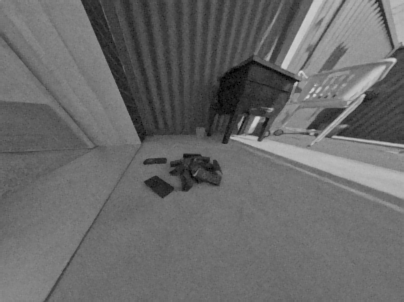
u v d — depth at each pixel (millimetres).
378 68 603
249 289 128
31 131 406
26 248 148
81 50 351
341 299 126
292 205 264
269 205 259
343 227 216
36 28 290
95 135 532
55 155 437
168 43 577
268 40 744
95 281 126
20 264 133
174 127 972
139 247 160
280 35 765
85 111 445
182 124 980
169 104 819
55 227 176
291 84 687
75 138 477
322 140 1454
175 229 189
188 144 752
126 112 525
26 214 193
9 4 254
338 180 404
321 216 239
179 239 174
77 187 268
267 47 789
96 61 378
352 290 134
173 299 117
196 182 328
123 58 546
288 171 448
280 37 771
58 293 116
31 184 268
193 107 890
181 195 270
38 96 352
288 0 640
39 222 182
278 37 769
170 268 141
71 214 199
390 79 1391
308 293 129
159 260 148
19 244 152
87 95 420
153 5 481
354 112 1698
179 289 124
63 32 317
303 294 128
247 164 488
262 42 752
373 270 154
